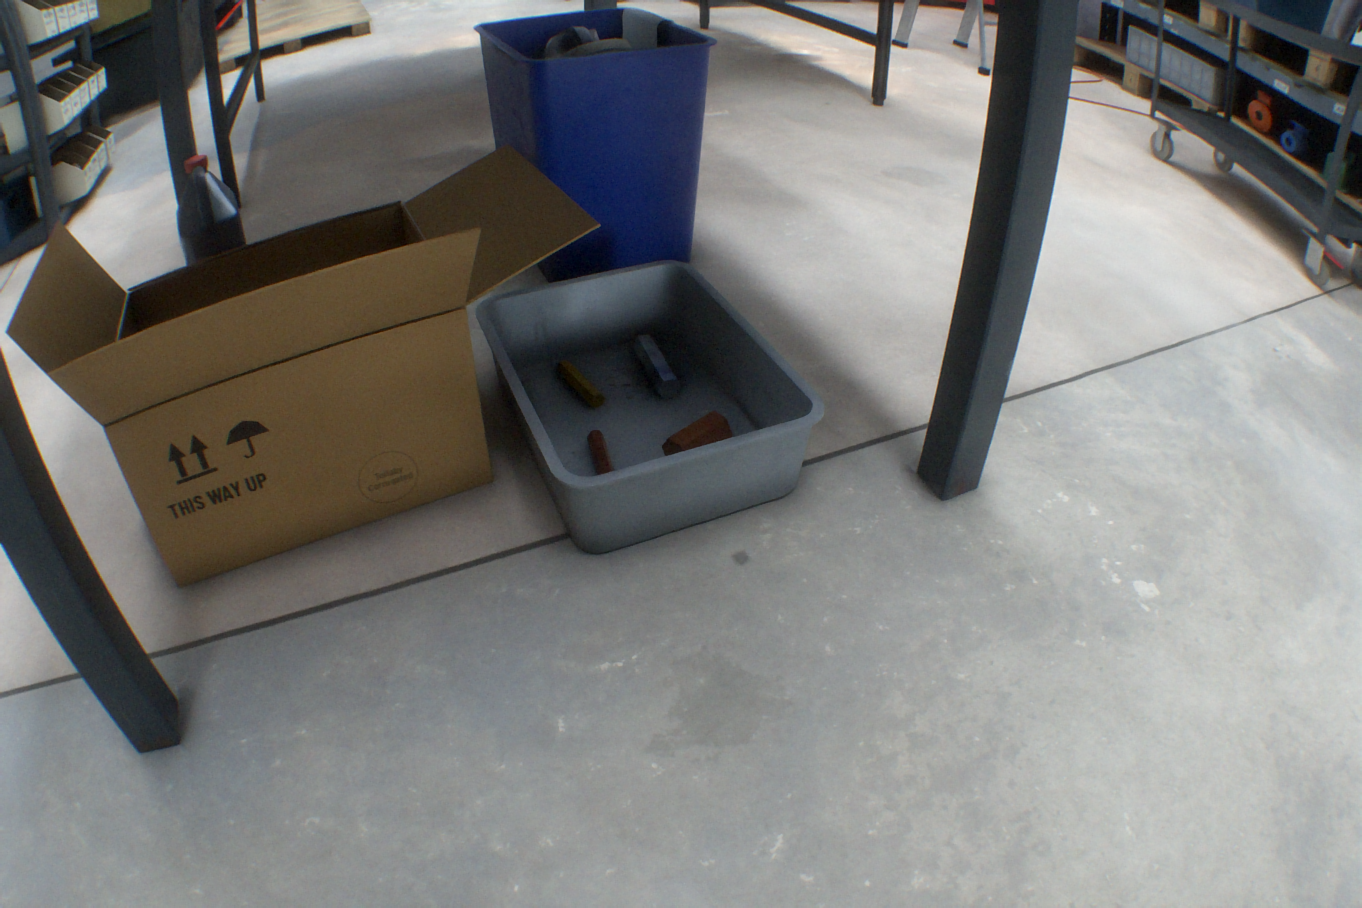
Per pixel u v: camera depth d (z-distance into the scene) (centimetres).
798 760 71.8
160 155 224.3
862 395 114.6
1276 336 136.8
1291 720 68.6
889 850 64.5
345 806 66.6
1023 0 61.4
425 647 81.0
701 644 82.0
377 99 241.1
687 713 75.8
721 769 71.2
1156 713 73.0
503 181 101.5
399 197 171.3
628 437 106.3
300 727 72.6
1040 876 60.9
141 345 59.0
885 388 116.0
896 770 70.6
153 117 277.8
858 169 184.5
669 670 79.6
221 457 79.3
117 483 98.9
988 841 64.3
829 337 126.1
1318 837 55.9
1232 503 97.4
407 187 175.9
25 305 63.0
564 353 119.3
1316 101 204.5
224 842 61.7
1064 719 73.7
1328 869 52.9
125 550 89.2
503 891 61.6
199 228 117.4
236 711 73.2
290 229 161.3
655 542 92.8
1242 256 168.3
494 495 98.4
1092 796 66.6
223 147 163.0
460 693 76.9
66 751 65.3
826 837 65.8
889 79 259.1
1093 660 79.0
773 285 138.6
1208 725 70.7
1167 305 141.2
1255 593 84.4
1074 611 84.3
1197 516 95.6
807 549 92.1
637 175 127.5
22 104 147.8
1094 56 339.5
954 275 144.0
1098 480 101.1
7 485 45.8
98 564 87.0
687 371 117.8
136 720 64.8
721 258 146.1
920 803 67.9
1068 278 146.2
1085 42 323.2
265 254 100.9
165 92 129.9
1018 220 74.5
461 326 85.7
